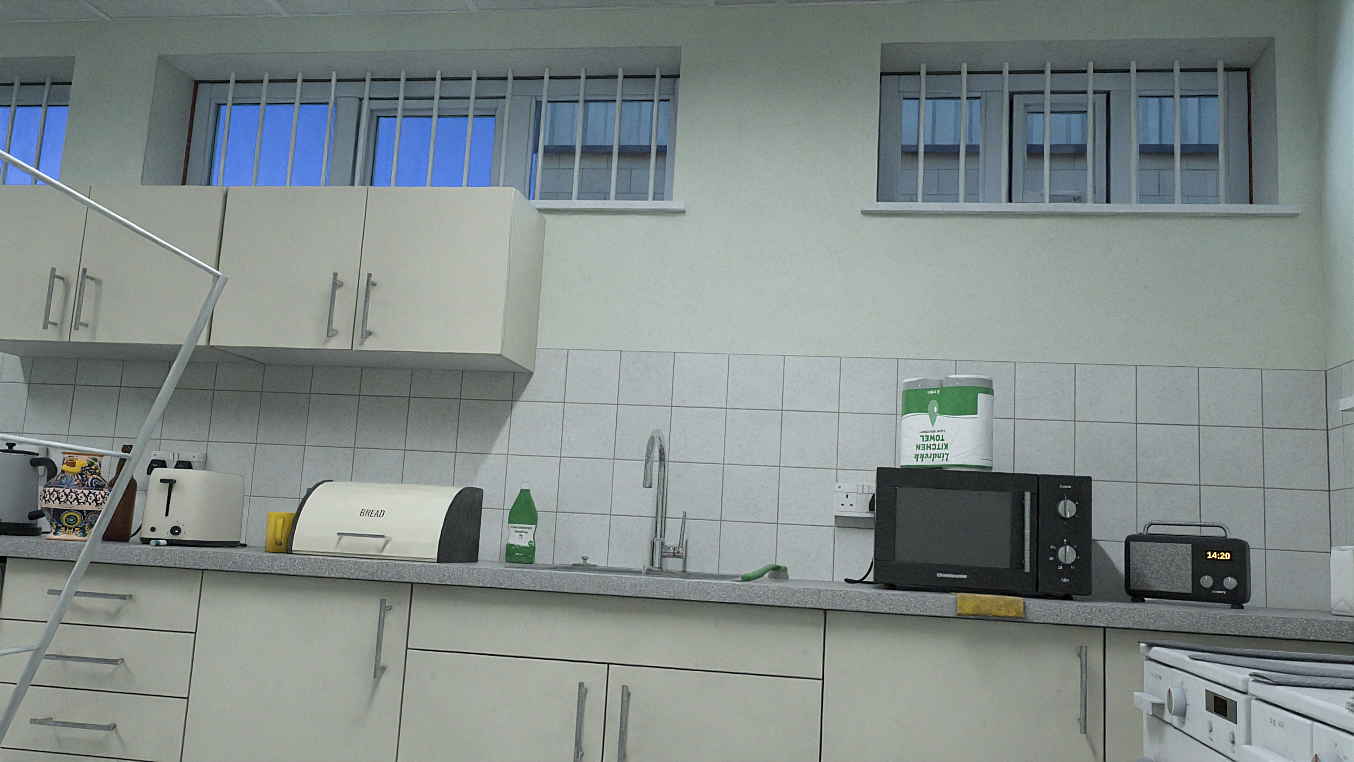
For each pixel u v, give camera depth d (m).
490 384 3.169
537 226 3.136
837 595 2.327
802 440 3.010
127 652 2.592
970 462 2.573
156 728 2.553
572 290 3.174
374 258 2.954
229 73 3.622
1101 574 2.841
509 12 3.338
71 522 2.746
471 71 3.500
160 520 2.800
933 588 2.789
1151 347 2.907
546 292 3.185
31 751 2.592
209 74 3.640
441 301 2.906
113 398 3.345
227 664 2.550
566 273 3.184
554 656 2.438
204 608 2.580
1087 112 3.172
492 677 2.452
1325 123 2.884
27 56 3.576
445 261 2.921
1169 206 2.925
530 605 2.464
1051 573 2.434
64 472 2.775
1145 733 2.105
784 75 3.175
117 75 3.514
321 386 3.247
